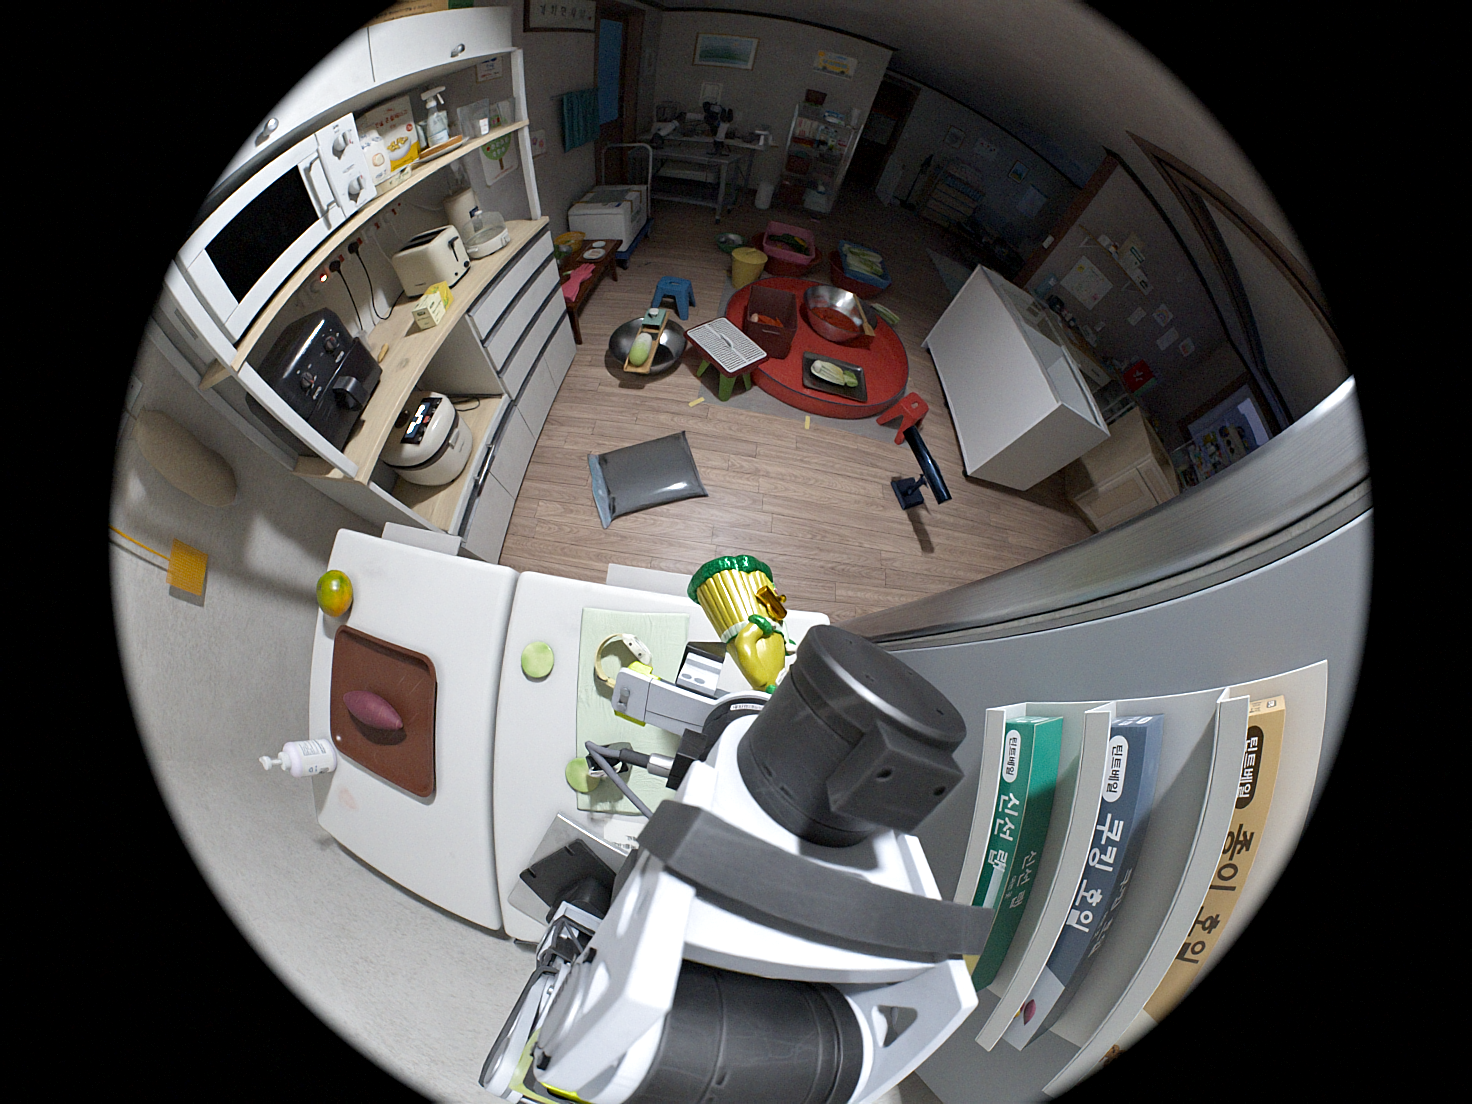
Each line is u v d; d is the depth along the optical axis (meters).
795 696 0.086
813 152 2.260
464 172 0.635
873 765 0.059
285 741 0.344
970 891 0.175
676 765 0.139
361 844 0.219
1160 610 0.139
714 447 1.648
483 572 0.431
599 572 1.383
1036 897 0.140
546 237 0.960
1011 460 1.590
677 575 0.507
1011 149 2.145
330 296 0.393
